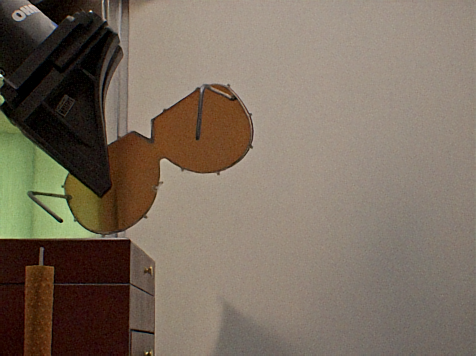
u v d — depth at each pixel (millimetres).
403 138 1014
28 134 715
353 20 1110
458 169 938
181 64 1495
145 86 1608
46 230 2328
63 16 2346
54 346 1023
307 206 1160
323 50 1158
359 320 1054
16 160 2449
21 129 724
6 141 2444
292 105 1208
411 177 998
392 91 1037
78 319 1027
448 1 971
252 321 1248
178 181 1470
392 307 1007
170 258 1472
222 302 1321
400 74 1027
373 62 1070
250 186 1281
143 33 1633
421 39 1002
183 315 1419
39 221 2382
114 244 1040
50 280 678
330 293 1105
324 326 1110
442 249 948
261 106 1274
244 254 1280
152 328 1258
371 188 1055
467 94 936
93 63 734
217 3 1407
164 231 1498
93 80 721
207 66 1418
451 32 963
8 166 2436
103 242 1041
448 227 944
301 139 1184
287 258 1189
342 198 1100
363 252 1058
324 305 1113
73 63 716
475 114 924
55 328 1026
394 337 1000
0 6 725
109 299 1030
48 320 673
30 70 705
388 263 1019
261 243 1245
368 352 1036
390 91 1040
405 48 1024
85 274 1036
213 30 1411
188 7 1490
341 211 1099
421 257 974
